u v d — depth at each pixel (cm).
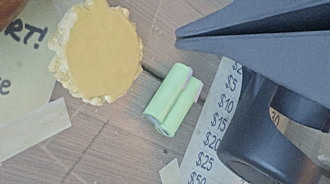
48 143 25.2
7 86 23.0
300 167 30.5
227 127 34.7
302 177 30.6
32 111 24.1
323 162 48.8
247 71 36.3
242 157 31.1
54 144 25.5
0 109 22.9
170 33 30.8
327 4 12.4
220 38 15.4
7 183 23.7
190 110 33.1
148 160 30.7
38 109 24.4
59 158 25.8
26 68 23.7
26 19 23.4
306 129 45.6
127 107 28.9
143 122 30.0
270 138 30.8
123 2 27.7
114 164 28.7
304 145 45.7
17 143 23.7
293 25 15.2
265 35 13.8
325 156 47.5
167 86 29.7
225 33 16.4
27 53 23.6
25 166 24.3
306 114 39.0
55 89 25.1
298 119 38.9
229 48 15.0
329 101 12.0
